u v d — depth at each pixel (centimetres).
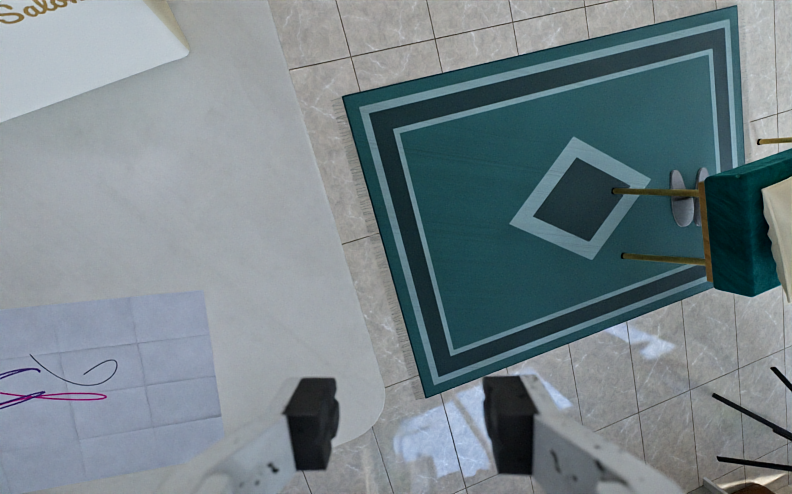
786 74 138.4
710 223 96.6
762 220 88.9
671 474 159.6
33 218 31.0
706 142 134.9
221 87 32.4
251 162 34.0
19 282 31.5
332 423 9.1
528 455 7.5
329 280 37.3
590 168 126.1
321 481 123.6
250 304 36.0
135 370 34.7
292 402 8.3
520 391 8.0
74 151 30.8
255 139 33.7
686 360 150.8
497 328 128.3
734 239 91.9
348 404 40.0
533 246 126.2
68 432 34.2
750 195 86.8
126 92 31.0
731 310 151.8
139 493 36.6
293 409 8.0
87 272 32.5
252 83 32.9
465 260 121.5
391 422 125.7
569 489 6.6
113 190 31.9
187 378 35.8
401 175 112.2
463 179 116.8
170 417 36.1
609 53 120.7
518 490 142.6
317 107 104.4
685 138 132.6
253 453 7.1
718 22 127.8
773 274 92.6
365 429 40.9
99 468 35.4
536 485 144.2
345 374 39.4
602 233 131.4
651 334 144.5
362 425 40.8
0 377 32.3
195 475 6.2
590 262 132.3
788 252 83.9
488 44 112.1
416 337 122.1
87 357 33.6
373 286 116.5
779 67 137.2
